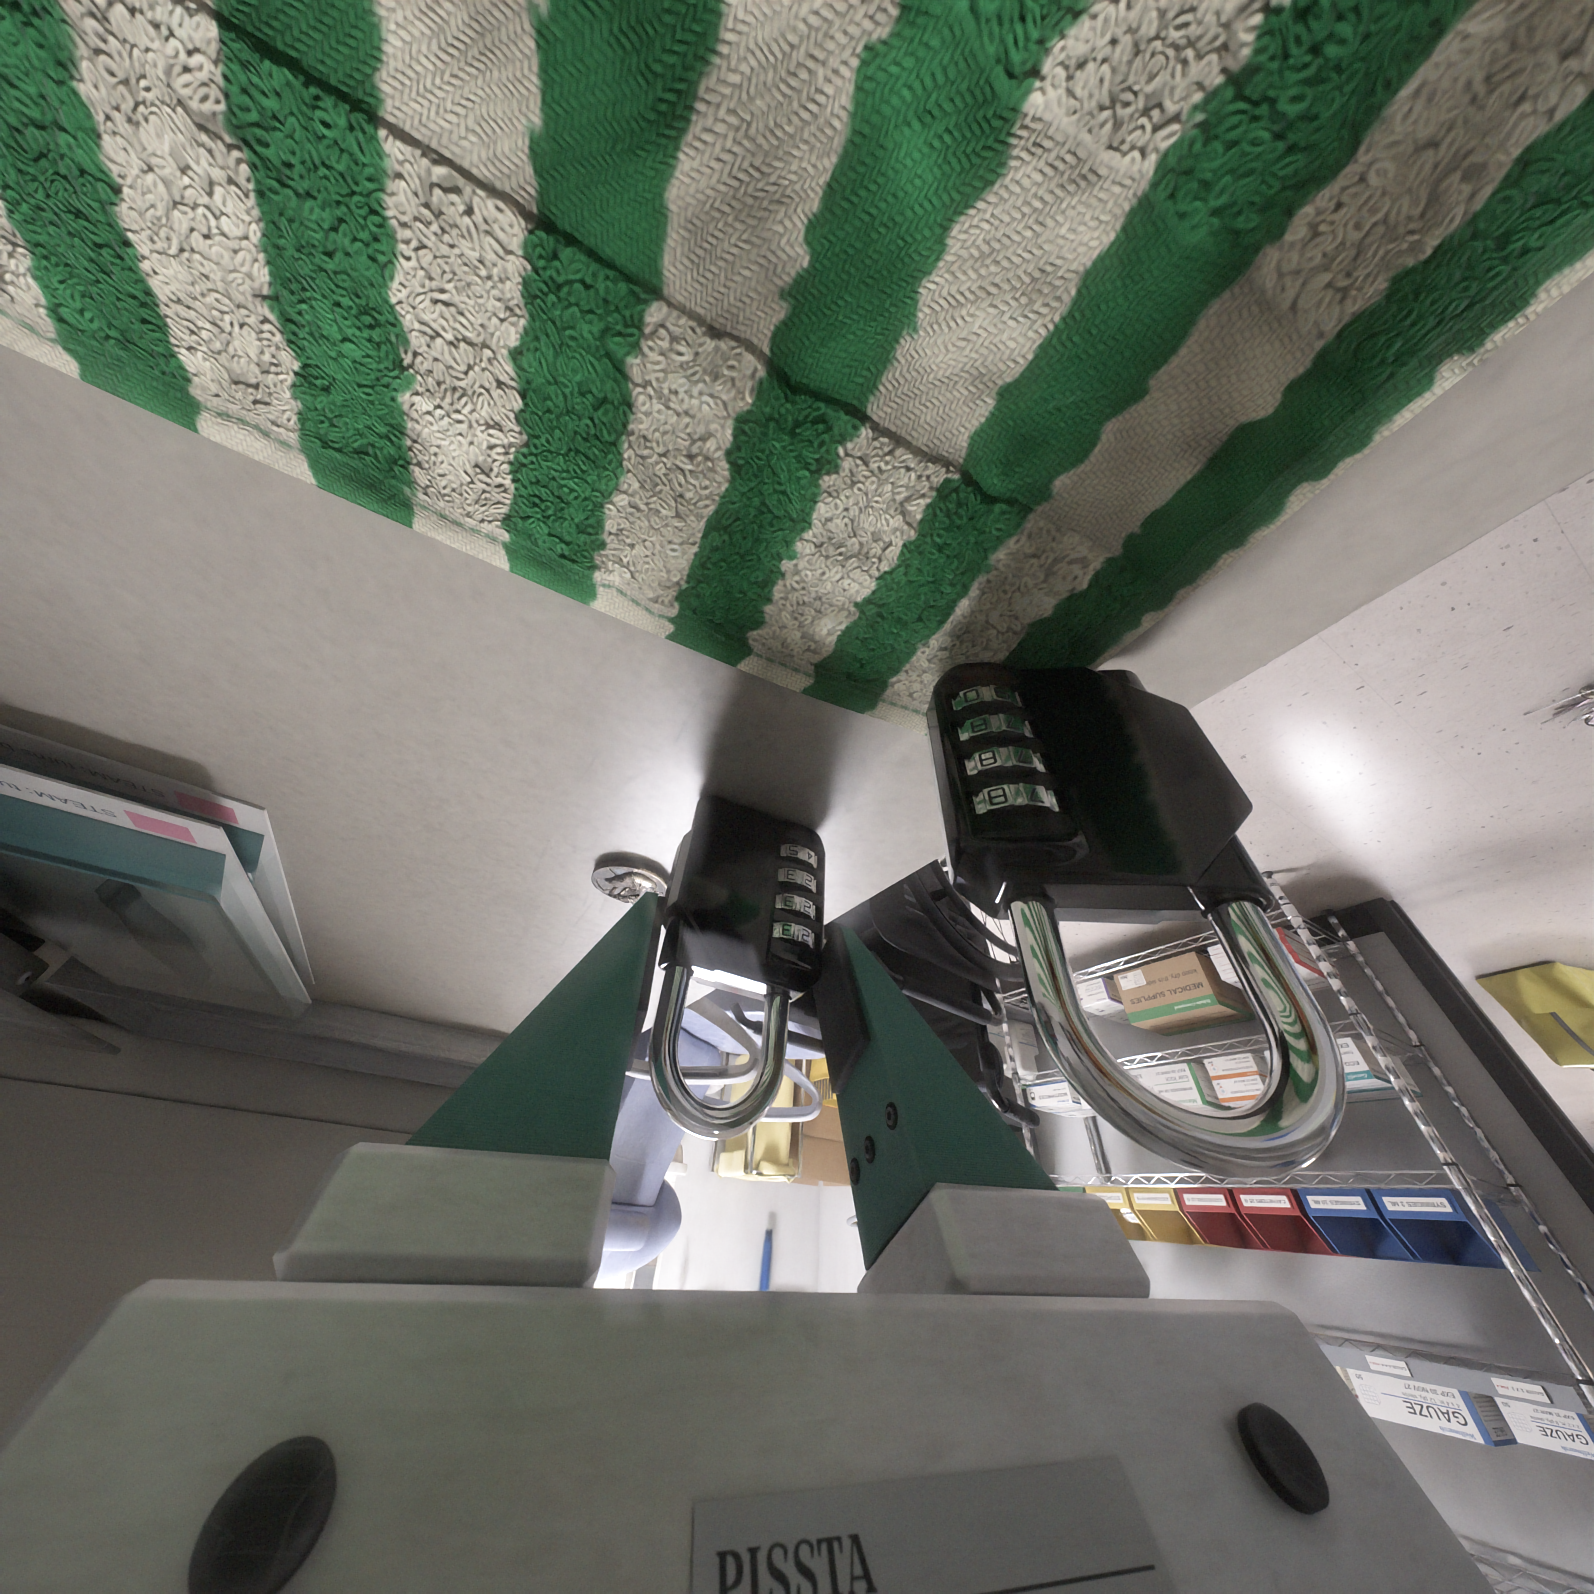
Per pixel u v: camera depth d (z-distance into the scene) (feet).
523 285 0.213
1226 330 0.206
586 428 0.250
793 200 0.189
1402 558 0.278
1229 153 0.173
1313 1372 0.175
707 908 0.402
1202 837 0.233
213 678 0.421
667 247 0.201
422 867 0.641
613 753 0.450
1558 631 3.277
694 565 0.298
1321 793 4.531
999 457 0.245
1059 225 0.188
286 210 0.202
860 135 0.177
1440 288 0.192
